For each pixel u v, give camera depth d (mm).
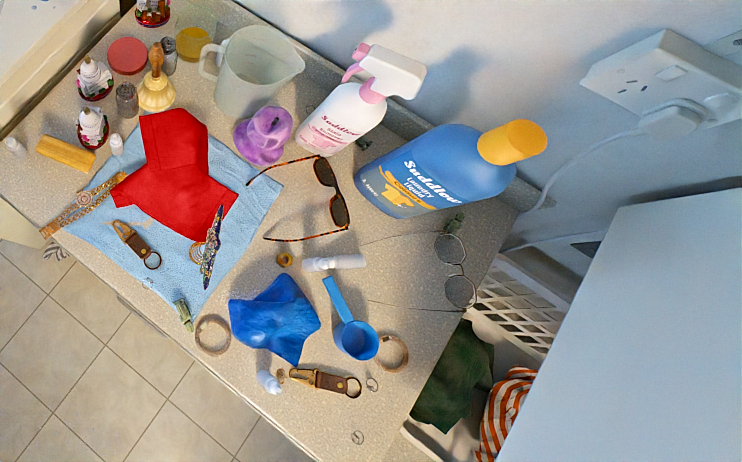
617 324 454
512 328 940
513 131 429
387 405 593
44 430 1371
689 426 349
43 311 1484
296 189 690
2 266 1532
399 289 641
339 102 558
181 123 706
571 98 501
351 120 566
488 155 453
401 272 649
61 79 824
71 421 1379
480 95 578
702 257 427
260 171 697
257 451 1351
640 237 499
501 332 924
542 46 475
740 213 424
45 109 735
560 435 428
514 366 864
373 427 585
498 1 467
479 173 476
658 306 431
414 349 615
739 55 375
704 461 328
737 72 377
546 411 456
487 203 681
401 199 609
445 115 646
